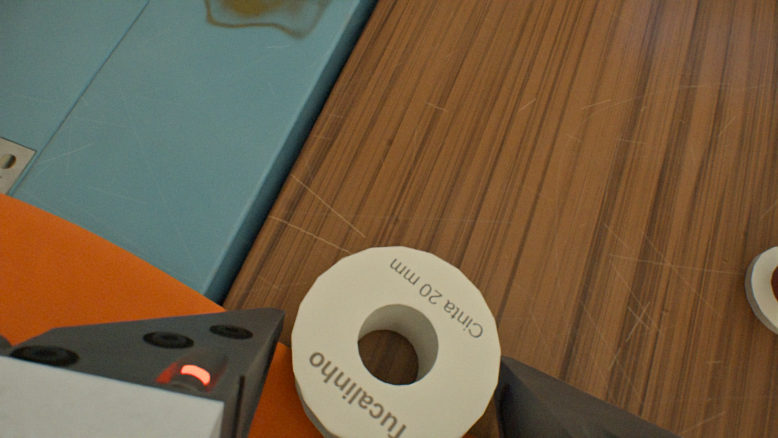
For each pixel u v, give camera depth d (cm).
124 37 17.3
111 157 15.7
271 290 14.8
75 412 6.1
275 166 16.1
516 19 18.4
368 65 17.6
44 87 16.5
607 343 14.5
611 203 16.0
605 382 14.1
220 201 15.3
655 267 15.3
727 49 18.2
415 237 15.5
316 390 11.2
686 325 14.7
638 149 16.7
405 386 11.5
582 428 9.3
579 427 9.3
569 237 15.6
